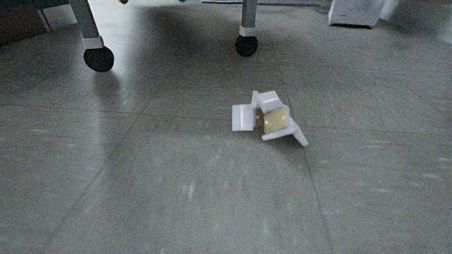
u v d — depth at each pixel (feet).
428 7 3.034
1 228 0.776
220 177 0.967
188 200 0.871
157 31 3.038
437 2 2.922
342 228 0.784
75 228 0.774
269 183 0.943
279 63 2.096
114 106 1.435
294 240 0.748
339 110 1.427
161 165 1.020
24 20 2.614
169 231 0.768
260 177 0.970
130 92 1.592
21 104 1.440
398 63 2.130
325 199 0.881
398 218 0.819
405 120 1.342
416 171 1.008
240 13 4.242
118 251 0.713
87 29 1.637
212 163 1.035
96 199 0.869
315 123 1.305
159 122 1.296
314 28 3.299
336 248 0.728
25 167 1.002
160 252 0.712
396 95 1.601
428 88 1.695
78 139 1.163
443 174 0.997
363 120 1.337
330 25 3.478
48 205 0.846
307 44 2.619
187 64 2.045
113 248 0.721
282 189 0.919
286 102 1.501
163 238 0.748
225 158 1.062
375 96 1.586
